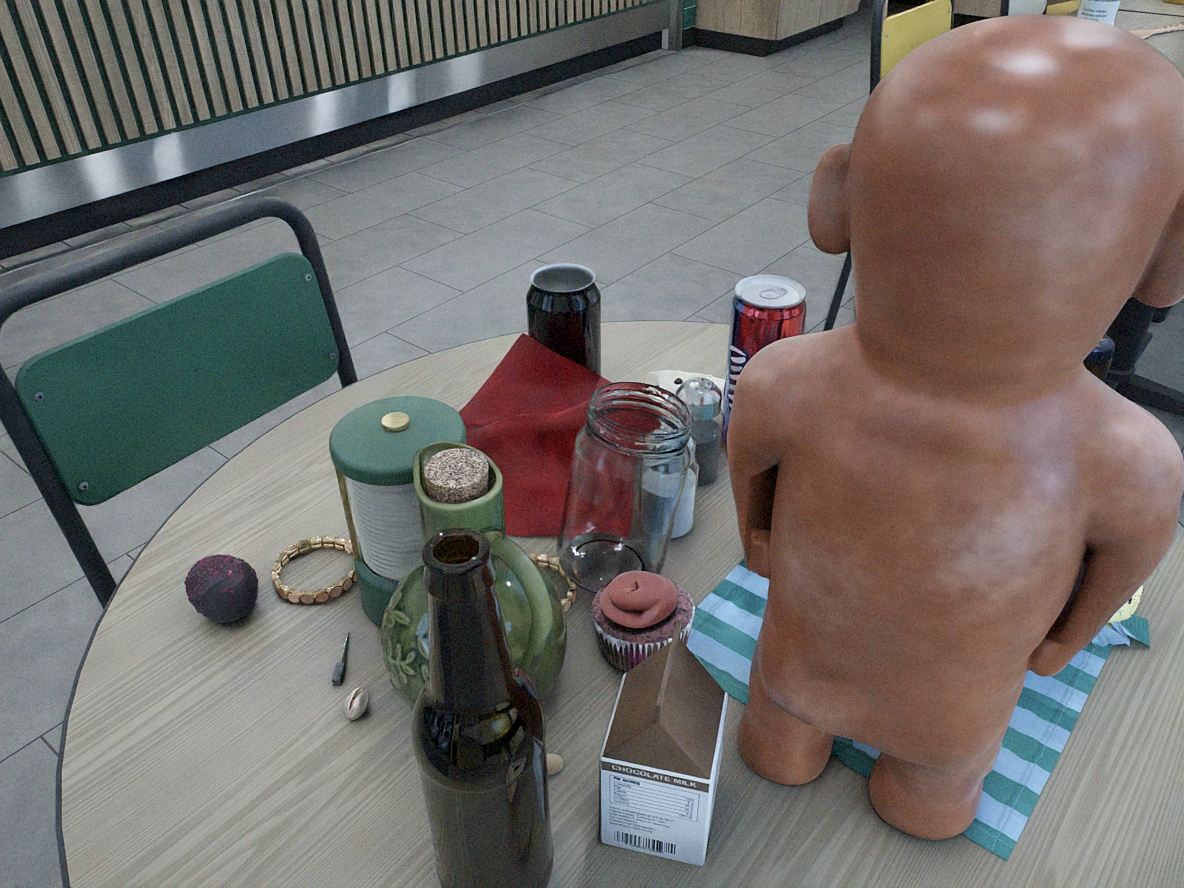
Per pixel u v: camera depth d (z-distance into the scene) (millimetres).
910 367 347
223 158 3308
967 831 508
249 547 702
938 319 327
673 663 460
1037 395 343
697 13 5033
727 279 2769
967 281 313
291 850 504
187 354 1002
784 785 533
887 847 502
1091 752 549
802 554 406
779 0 4715
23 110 2778
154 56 2990
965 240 306
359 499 575
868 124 326
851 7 5286
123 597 661
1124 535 356
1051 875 489
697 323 982
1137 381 2170
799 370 388
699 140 3819
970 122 293
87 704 585
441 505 473
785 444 399
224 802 528
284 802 527
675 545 699
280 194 3367
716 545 698
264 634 631
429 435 567
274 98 3380
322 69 3467
